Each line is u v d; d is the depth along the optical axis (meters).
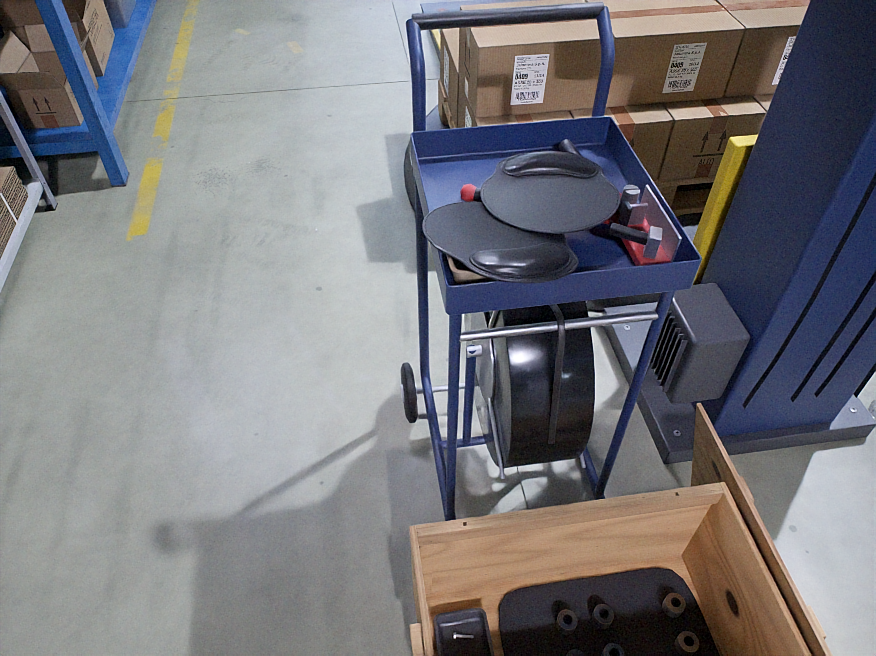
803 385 1.516
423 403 1.847
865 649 1.408
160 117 2.893
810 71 1.180
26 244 2.314
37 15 2.508
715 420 1.647
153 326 2.048
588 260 1.068
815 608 1.466
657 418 1.738
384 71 3.178
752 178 1.385
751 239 1.412
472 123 2.090
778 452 1.737
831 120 1.142
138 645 1.416
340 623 1.446
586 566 1.439
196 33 3.468
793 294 1.329
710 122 2.057
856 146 1.094
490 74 1.944
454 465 1.329
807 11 1.171
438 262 1.004
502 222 1.059
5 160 2.669
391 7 3.690
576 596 1.403
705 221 1.550
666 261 1.020
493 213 1.072
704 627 1.361
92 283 2.179
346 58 3.271
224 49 3.340
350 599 1.481
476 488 1.668
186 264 2.242
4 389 1.883
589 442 1.759
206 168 2.628
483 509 1.629
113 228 2.373
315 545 1.567
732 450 1.710
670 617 1.374
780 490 1.662
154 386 1.889
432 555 1.287
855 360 1.533
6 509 1.631
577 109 2.072
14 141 2.272
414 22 1.156
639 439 1.765
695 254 0.999
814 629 1.042
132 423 1.803
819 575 1.516
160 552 1.556
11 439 1.769
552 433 1.203
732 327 1.465
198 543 1.571
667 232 1.019
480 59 1.906
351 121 2.867
